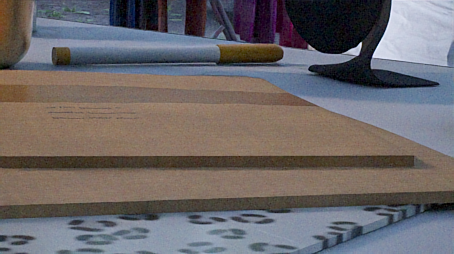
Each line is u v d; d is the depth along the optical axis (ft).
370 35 2.482
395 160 1.510
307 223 1.283
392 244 1.258
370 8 2.429
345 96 2.196
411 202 1.384
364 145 1.562
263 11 9.705
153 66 2.459
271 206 1.333
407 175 1.464
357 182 1.416
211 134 1.588
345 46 2.441
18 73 2.029
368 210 1.349
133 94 1.868
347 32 2.440
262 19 9.718
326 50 2.443
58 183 1.346
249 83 2.095
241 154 1.473
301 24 2.442
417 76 2.494
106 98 1.821
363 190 1.378
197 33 9.538
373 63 2.663
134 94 1.868
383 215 1.330
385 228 1.318
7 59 2.273
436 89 2.330
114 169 1.425
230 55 2.521
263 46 2.555
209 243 1.193
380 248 1.241
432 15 7.561
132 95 1.858
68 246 1.162
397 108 2.093
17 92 1.838
